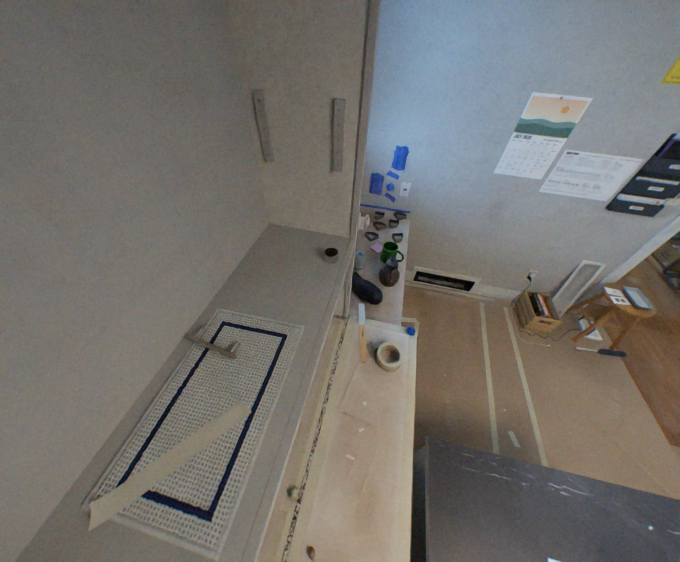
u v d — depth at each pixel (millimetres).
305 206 808
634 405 1860
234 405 482
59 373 349
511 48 1307
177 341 561
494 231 2038
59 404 357
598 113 1406
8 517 325
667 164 1461
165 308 510
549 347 2159
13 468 320
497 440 1664
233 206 667
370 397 950
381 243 1776
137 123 386
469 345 2136
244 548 359
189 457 425
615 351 2106
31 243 296
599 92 1347
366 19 479
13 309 292
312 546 681
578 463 1598
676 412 1842
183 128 469
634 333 2301
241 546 360
